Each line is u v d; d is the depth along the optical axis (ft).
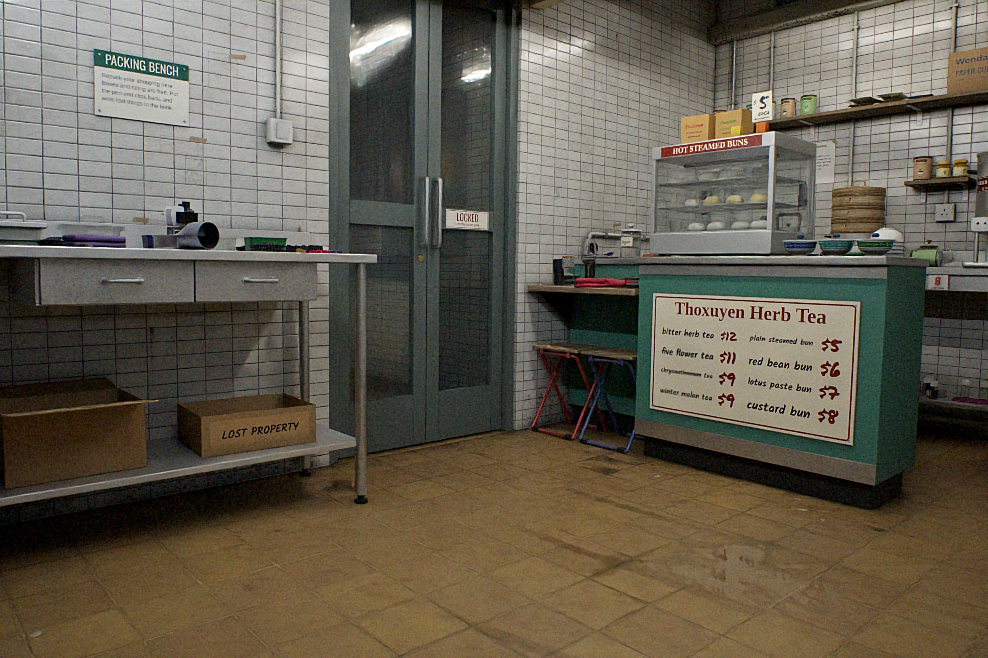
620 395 11.751
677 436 9.799
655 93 13.831
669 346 9.826
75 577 5.978
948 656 4.897
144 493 8.033
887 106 12.014
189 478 8.364
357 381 7.969
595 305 12.080
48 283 5.884
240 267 6.975
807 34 13.641
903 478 9.294
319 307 9.354
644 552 6.768
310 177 9.148
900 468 8.385
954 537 7.176
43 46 7.087
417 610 5.548
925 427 12.358
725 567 6.431
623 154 13.297
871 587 6.016
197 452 7.261
